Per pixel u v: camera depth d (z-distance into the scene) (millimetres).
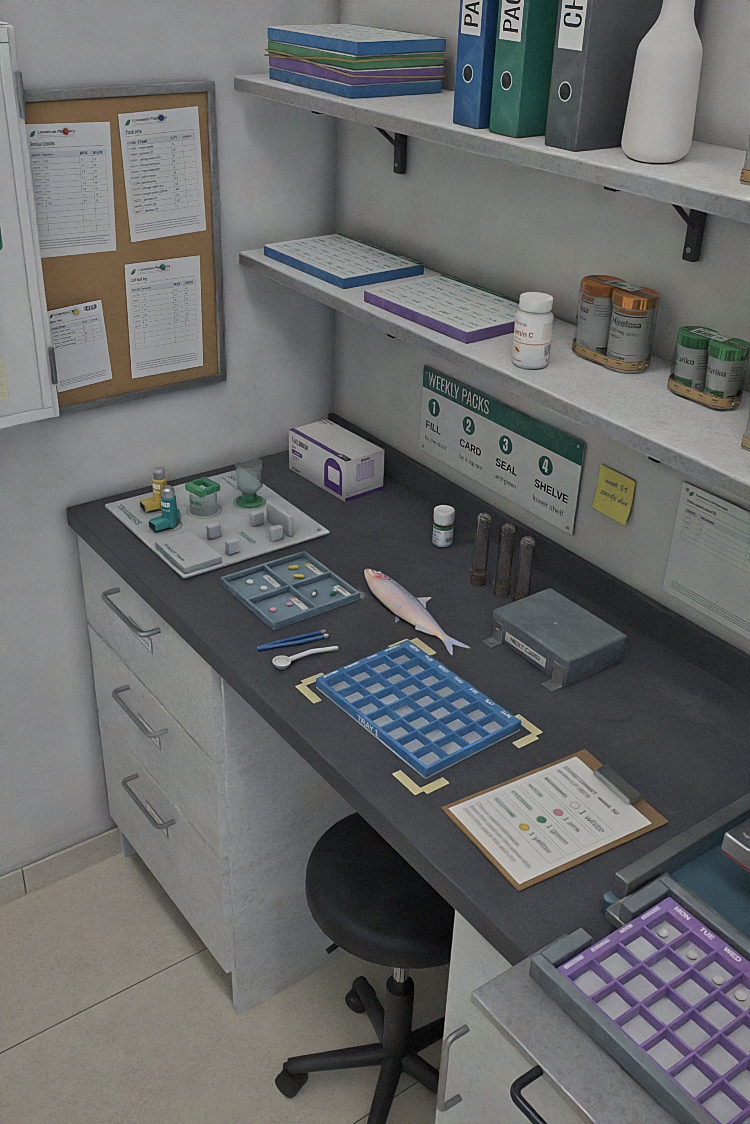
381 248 2044
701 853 1333
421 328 1718
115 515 2085
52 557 2150
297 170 2108
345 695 1626
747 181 1233
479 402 1994
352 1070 2116
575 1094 1041
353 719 1588
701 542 1665
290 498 2179
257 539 2017
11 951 2332
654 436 1384
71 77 1795
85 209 1885
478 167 1838
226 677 1711
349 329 2273
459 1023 1434
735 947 1173
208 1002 2238
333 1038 2175
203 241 2040
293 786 2020
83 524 2064
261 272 2026
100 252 1933
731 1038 1098
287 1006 2236
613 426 1424
